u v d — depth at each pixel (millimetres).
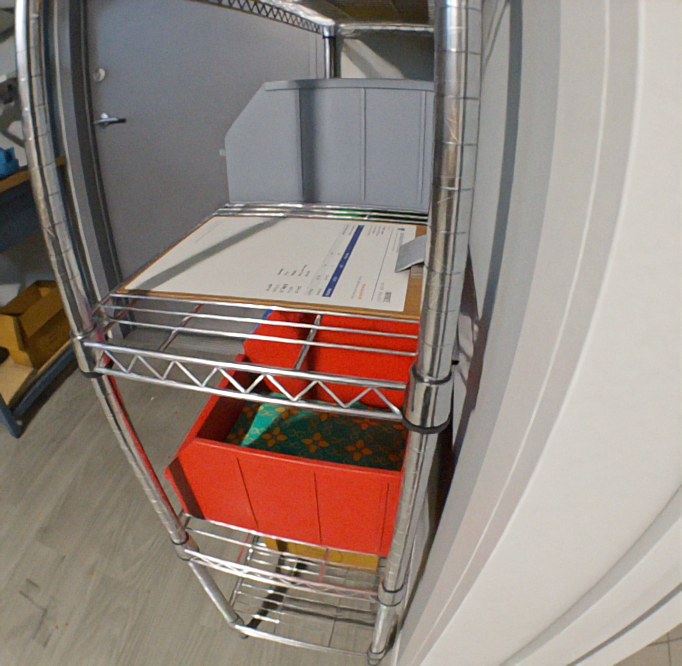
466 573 214
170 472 530
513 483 159
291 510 515
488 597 195
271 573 519
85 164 1416
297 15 781
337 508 491
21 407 1335
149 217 1594
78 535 1021
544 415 134
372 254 459
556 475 133
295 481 476
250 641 826
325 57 1023
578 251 113
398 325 683
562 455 127
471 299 497
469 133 201
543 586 181
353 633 853
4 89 1148
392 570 458
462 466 399
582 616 177
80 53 1178
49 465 1230
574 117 111
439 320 265
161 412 1483
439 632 251
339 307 368
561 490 137
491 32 343
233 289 398
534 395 150
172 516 517
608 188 89
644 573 145
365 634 850
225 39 1151
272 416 742
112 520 1085
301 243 488
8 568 869
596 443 122
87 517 1080
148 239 1653
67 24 1050
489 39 361
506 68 281
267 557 1031
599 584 171
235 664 771
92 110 1354
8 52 1125
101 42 1180
